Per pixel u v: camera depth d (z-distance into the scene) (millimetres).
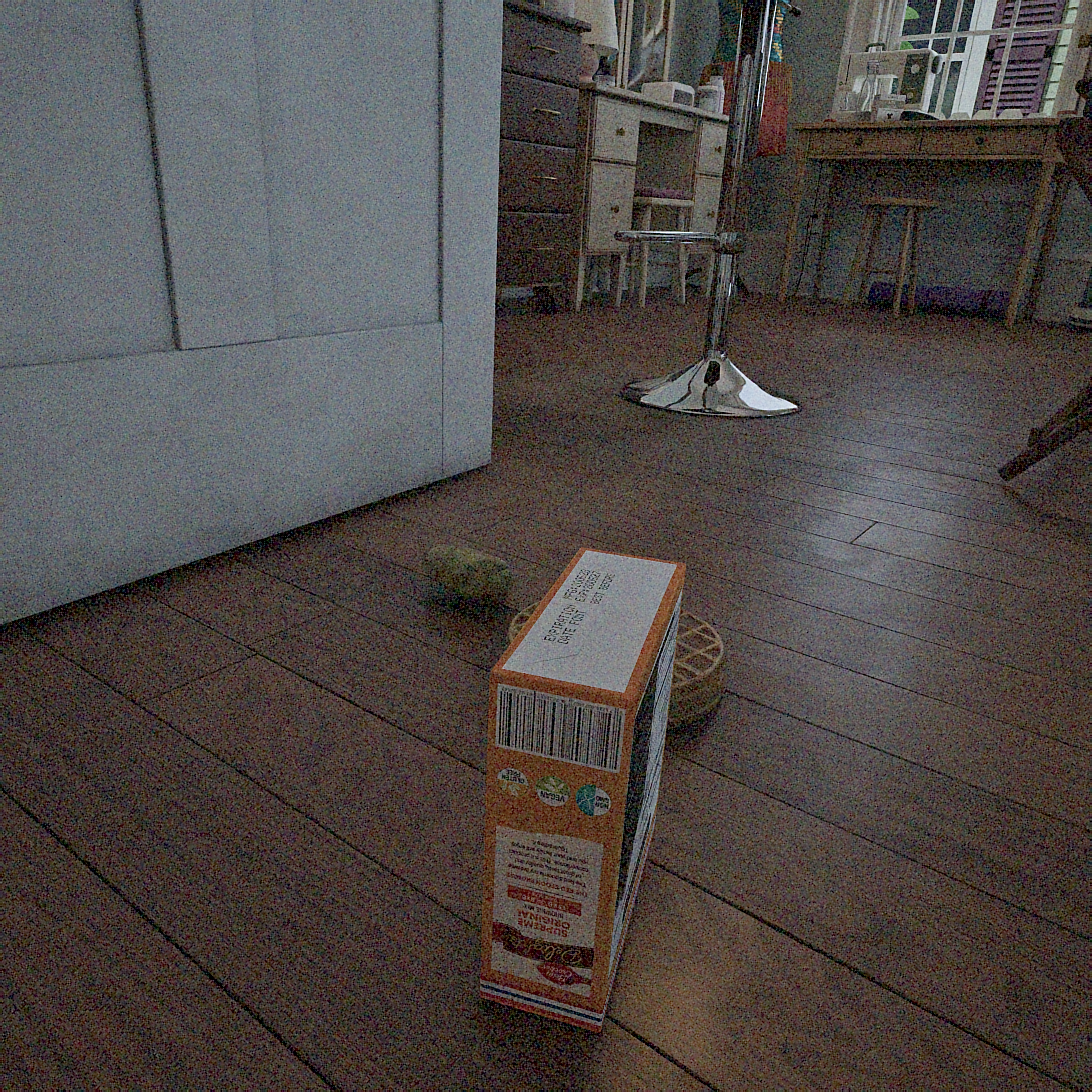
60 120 664
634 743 357
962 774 607
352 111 889
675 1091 377
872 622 831
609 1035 401
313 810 537
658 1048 397
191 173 760
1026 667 761
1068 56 3563
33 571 731
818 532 1065
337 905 465
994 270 3847
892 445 1505
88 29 666
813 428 1599
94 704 633
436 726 628
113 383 748
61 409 717
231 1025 397
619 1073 384
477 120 1046
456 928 455
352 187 913
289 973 424
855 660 757
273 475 918
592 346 2429
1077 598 911
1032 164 3603
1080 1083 392
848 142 3574
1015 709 693
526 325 2789
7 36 623
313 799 546
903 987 435
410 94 949
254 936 444
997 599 899
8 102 633
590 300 3666
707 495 1184
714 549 992
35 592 737
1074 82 3485
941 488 1272
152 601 795
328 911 461
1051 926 479
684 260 3684
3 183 643
